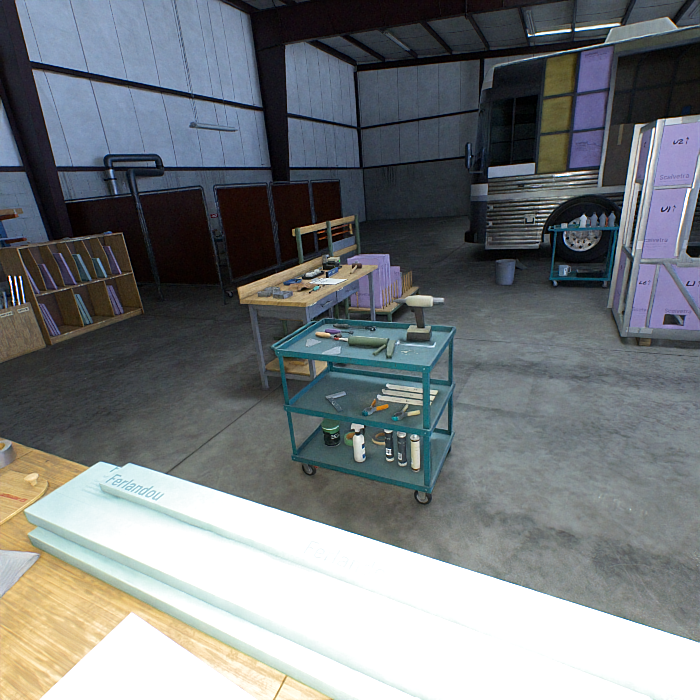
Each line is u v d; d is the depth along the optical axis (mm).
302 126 15441
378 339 2236
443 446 2547
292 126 14896
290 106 14672
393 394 2486
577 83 6689
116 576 869
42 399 3993
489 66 16615
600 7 12308
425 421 2041
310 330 2600
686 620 1593
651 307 3827
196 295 7794
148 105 9704
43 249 5724
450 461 2605
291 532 858
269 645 710
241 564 825
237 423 3262
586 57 6621
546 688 584
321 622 700
